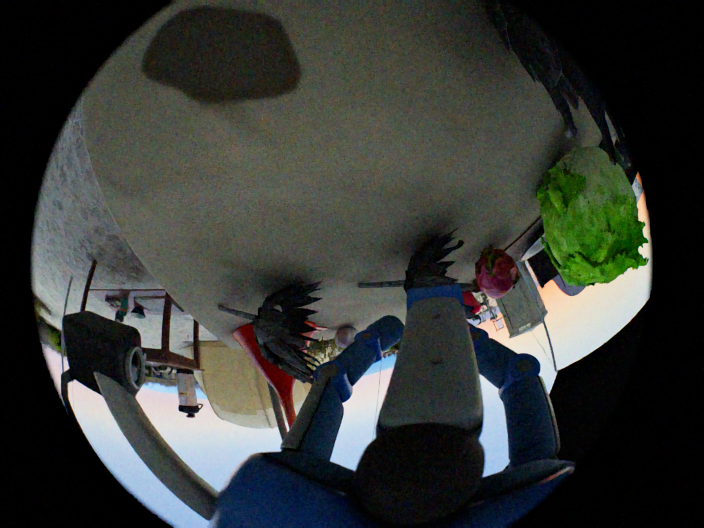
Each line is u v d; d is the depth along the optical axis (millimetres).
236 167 76
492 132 79
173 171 62
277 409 990
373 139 81
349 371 88
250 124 60
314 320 316
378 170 98
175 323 1926
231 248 122
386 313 411
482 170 109
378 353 107
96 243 538
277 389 265
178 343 2801
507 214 173
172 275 123
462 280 364
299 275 177
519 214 181
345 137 77
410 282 163
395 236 160
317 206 112
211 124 54
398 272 228
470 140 86
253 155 73
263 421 2745
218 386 2571
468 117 71
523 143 84
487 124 74
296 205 107
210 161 68
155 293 850
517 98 52
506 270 194
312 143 77
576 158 59
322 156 84
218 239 110
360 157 89
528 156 95
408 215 139
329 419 60
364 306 314
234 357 2935
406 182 110
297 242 136
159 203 71
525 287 3699
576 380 512
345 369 86
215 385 2555
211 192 81
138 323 1679
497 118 69
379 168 97
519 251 325
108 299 684
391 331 113
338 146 81
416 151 91
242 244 122
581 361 607
